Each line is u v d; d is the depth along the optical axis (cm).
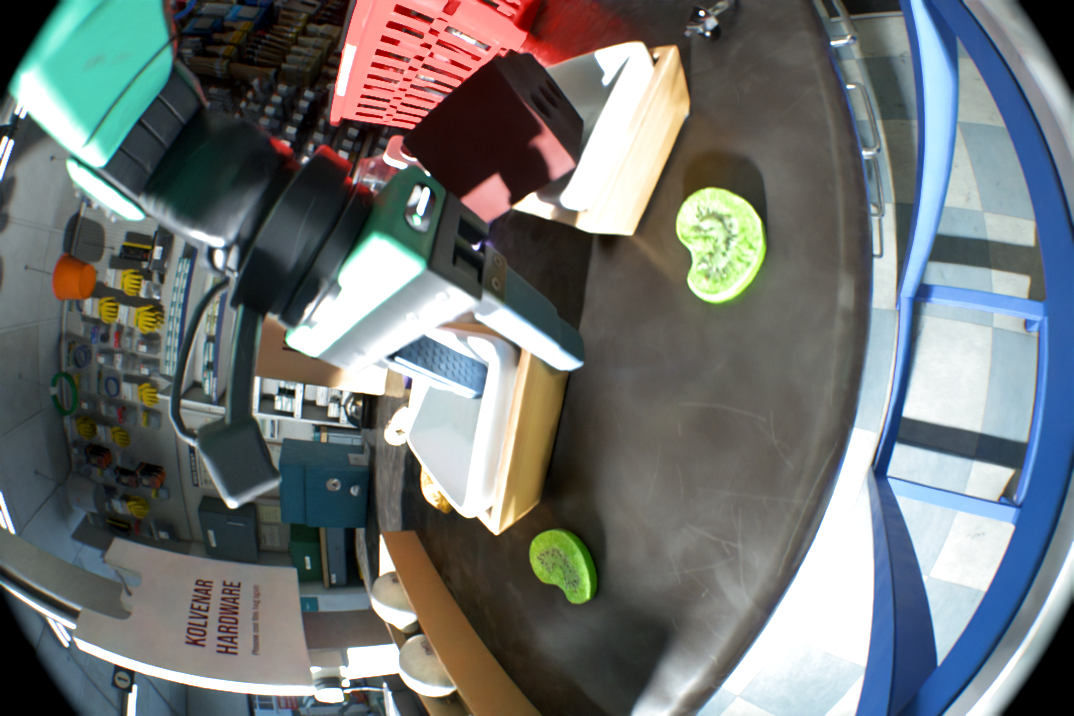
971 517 23.7
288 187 6.0
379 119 52.4
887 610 9.1
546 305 13.2
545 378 15.6
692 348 12.3
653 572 11.4
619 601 12.2
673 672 9.0
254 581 34.1
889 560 13.8
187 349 5.5
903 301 42.5
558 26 26.9
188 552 125.9
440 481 16.9
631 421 14.0
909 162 43.8
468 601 22.1
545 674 14.2
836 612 44.9
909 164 43.9
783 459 8.7
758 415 9.7
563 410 17.5
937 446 37.4
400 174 8.3
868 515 48.3
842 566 49.1
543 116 10.6
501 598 18.9
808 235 8.8
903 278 38.3
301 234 6.5
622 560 12.7
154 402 117.3
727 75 11.4
